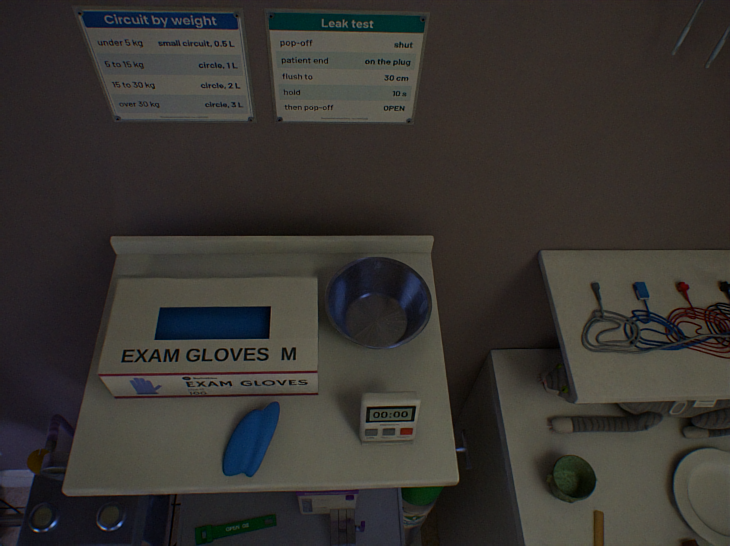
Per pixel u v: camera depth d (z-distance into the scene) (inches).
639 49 27.61
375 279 31.65
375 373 29.55
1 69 26.91
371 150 32.11
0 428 61.73
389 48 26.90
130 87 27.95
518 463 46.07
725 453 46.38
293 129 30.67
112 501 39.71
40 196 33.80
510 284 43.52
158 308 27.83
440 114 30.30
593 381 34.71
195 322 28.31
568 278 38.84
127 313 27.59
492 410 51.08
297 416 28.08
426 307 29.74
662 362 35.66
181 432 27.34
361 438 27.18
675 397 34.55
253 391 28.04
